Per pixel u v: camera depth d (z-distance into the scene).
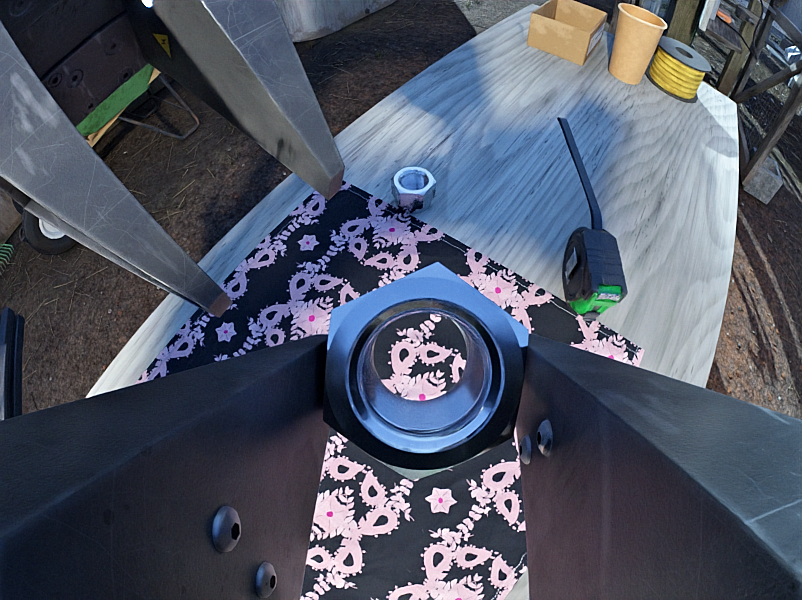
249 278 0.395
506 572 0.261
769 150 1.216
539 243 0.398
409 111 0.507
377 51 2.104
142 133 1.927
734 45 0.659
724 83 1.720
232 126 1.840
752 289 1.262
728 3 3.556
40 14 0.052
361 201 0.433
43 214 0.079
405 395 0.334
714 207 0.417
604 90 0.534
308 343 0.086
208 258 0.412
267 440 0.056
